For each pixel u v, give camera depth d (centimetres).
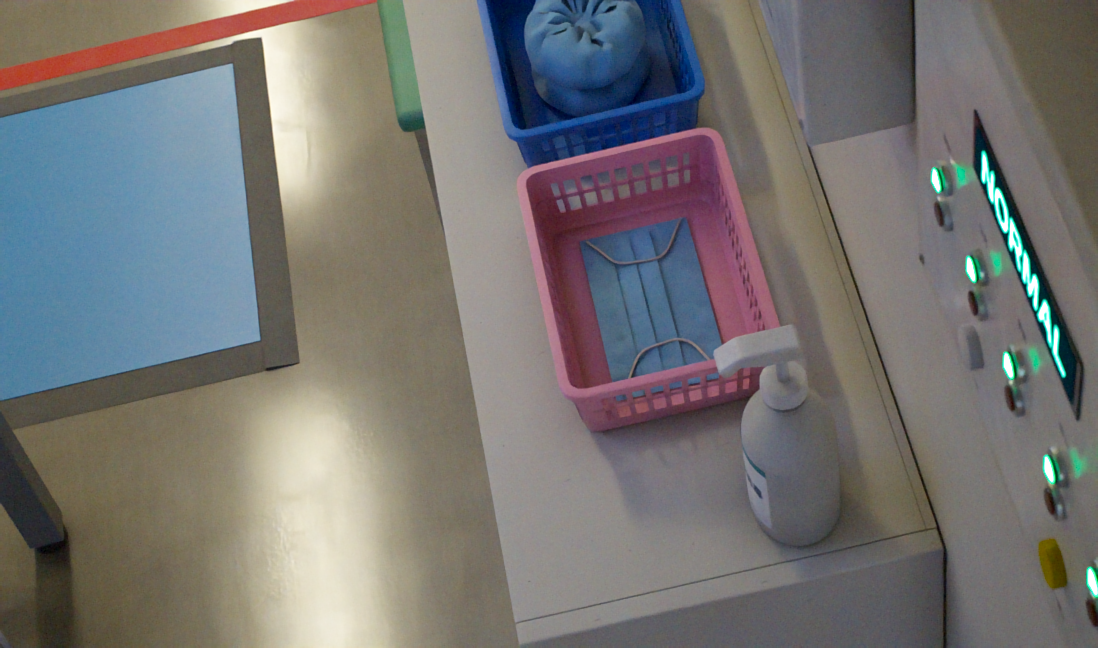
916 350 149.8
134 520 284.2
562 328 171.2
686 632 159.4
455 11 200.6
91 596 277.7
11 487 270.5
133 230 316.6
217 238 312.8
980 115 87.8
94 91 337.0
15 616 277.7
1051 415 87.1
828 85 126.3
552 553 161.4
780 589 156.8
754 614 159.0
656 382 161.4
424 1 202.2
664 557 159.6
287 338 299.2
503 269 179.8
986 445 130.9
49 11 351.8
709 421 166.6
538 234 174.4
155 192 320.8
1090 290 76.0
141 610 275.0
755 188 180.8
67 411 297.6
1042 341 85.7
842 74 125.7
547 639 157.0
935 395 145.9
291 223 313.1
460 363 291.7
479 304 177.9
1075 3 82.1
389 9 274.1
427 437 284.8
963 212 96.0
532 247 171.5
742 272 171.5
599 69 183.8
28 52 346.3
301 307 302.7
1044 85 79.7
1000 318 93.0
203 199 318.2
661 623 157.8
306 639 268.2
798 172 181.1
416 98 263.2
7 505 273.1
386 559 273.7
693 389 164.4
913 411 157.5
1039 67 80.3
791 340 144.4
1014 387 92.1
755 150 183.5
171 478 287.5
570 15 187.3
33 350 305.1
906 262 145.6
